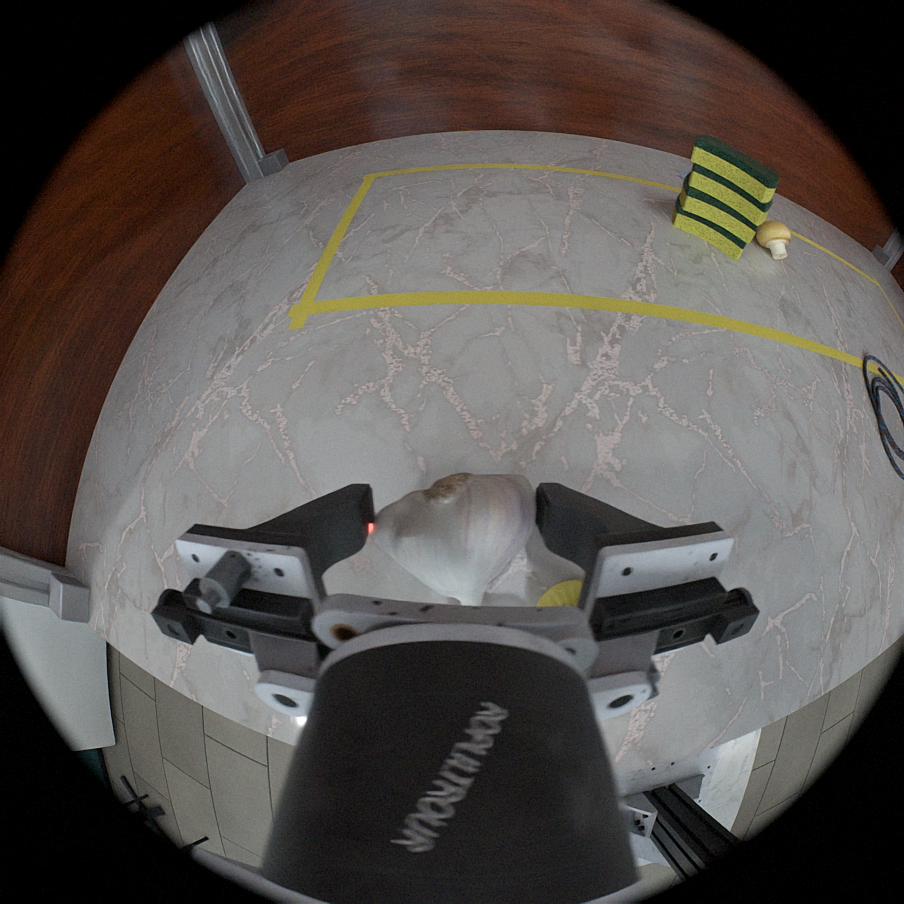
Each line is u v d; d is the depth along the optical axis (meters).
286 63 0.251
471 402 0.207
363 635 0.053
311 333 0.243
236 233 0.342
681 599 0.073
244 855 0.459
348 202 0.326
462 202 0.299
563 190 0.302
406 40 0.247
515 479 0.143
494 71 0.300
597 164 0.334
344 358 0.230
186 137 0.255
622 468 0.183
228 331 0.260
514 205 0.291
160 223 0.284
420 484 0.191
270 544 0.079
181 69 0.160
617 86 0.285
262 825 0.561
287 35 0.200
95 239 0.189
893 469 0.145
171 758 0.647
